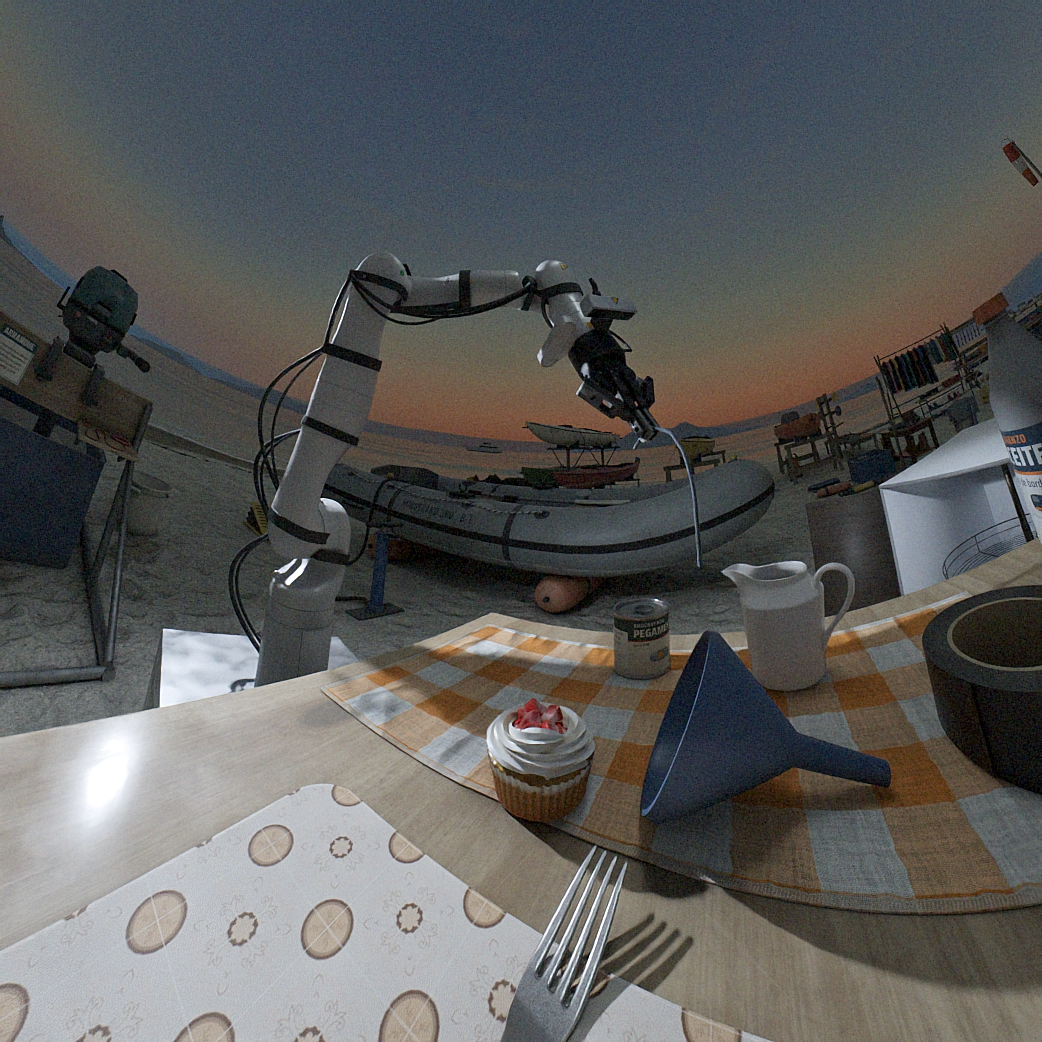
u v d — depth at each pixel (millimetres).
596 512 1292
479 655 127
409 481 2277
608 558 1019
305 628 126
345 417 361
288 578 175
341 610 614
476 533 1276
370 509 1493
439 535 1309
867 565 314
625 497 1968
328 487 1693
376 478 1797
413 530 1363
